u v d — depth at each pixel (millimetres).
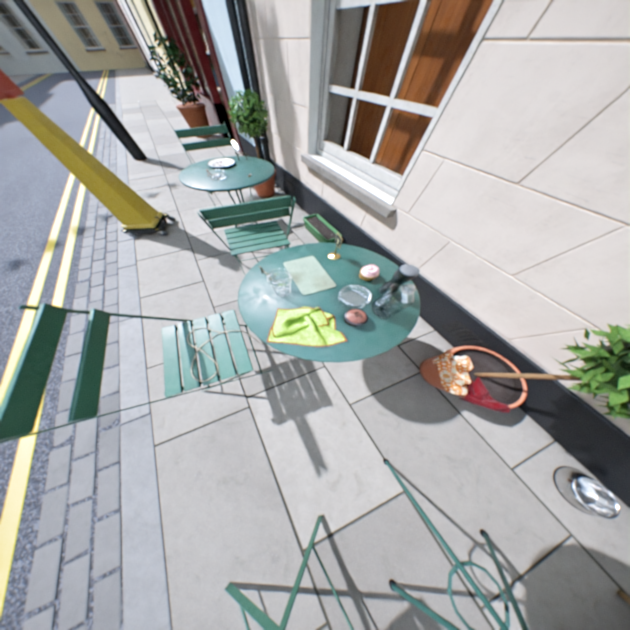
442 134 694
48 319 464
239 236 1163
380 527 742
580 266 564
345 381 1055
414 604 582
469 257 825
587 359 492
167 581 680
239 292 597
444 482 812
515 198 612
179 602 652
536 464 841
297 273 636
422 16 647
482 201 690
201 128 1355
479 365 859
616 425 677
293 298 580
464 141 651
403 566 687
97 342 513
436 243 926
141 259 1660
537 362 800
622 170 438
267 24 1184
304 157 1486
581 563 685
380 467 844
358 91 966
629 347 402
